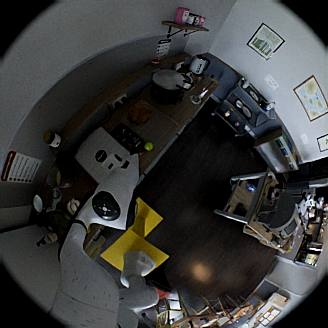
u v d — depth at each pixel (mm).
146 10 208
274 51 509
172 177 1575
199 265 1315
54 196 461
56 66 189
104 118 657
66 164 433
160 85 578
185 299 1036
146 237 1315
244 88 1184
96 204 185
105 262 1069
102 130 519
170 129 727
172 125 737
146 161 652
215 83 957
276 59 594
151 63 666
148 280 795
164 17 312
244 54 910
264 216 753
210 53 1250
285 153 1425
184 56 820
